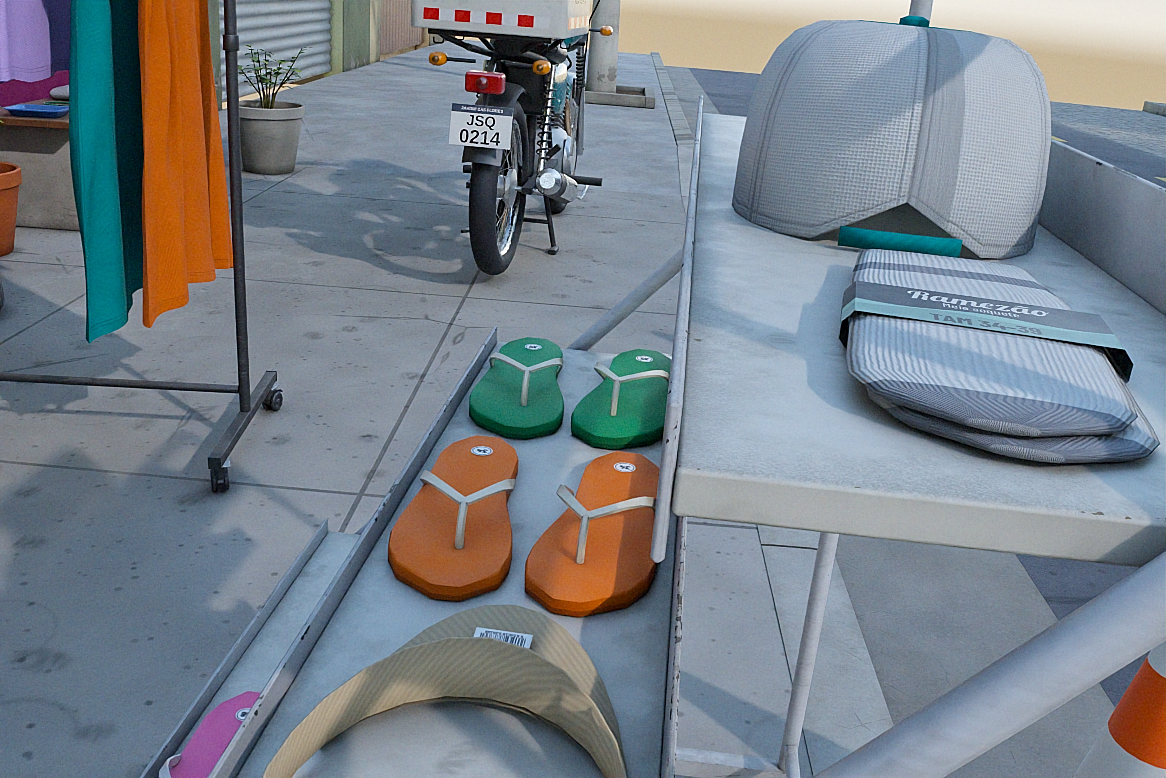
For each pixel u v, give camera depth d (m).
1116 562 0.271
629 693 0.613
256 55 7.454
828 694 1.702
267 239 4.171
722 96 11.359
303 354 2.990
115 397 2.604
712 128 0.952
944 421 0.302
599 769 0.551
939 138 0.500
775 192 0.550
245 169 5.442
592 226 4.824
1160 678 1.133
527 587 0.699
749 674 1.743
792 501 0.274
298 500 2.184
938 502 0.270
